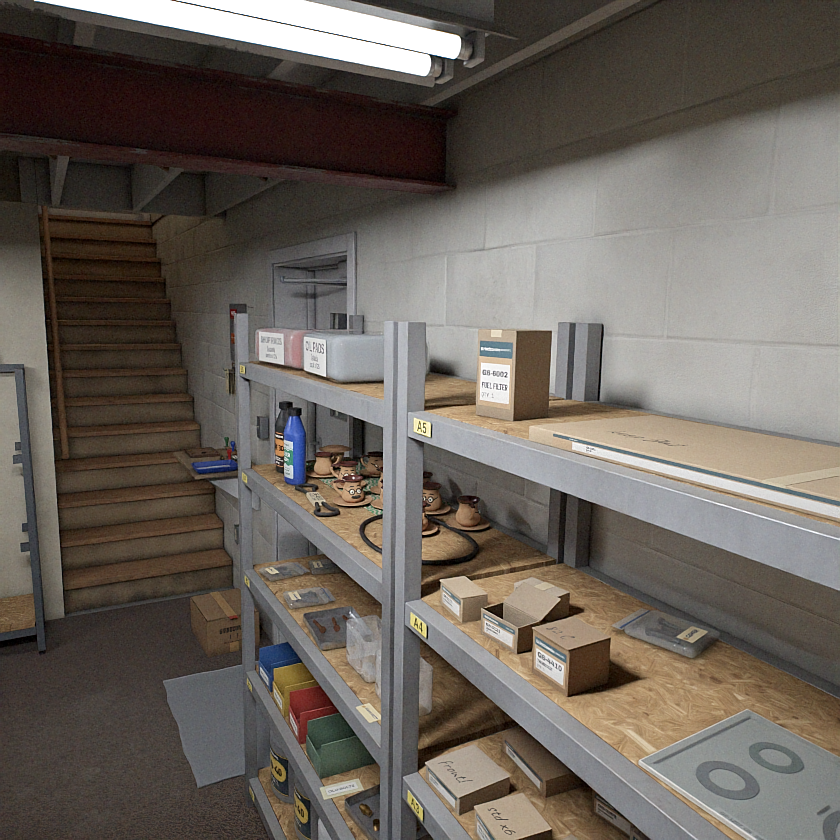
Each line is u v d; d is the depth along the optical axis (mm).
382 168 1868
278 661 2500
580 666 1002
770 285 1110
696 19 1203
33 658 3641
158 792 2654
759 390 1139
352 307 2564
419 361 1253
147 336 5907
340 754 1947
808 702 995
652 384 1338
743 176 1142
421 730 1521
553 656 1018
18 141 1444
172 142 1619
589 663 1011
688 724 936
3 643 3796
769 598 1146
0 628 3575
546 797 1316
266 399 3681
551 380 1604
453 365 1982
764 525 639
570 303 1530
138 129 1582
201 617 3746
